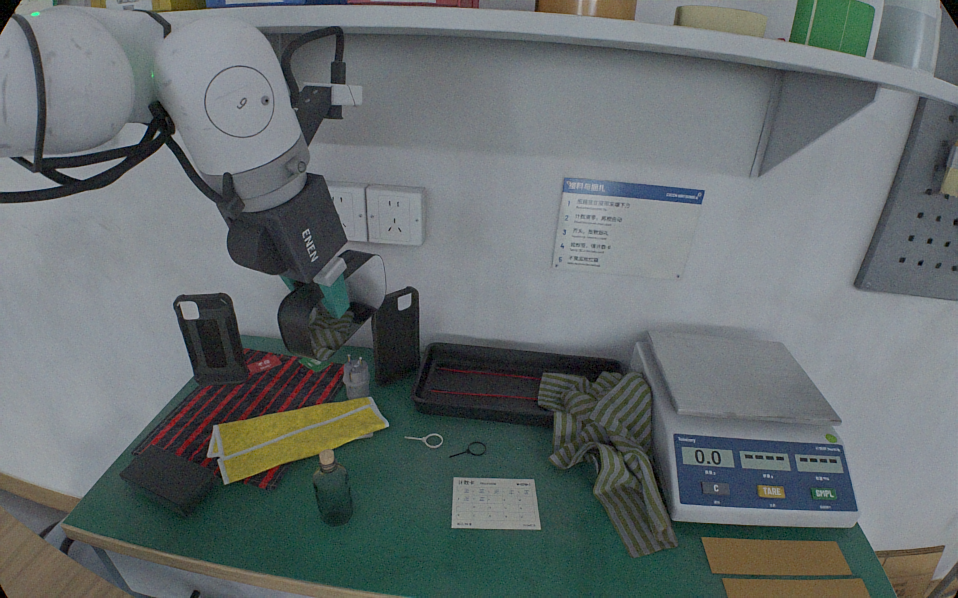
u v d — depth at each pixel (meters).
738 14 0.398
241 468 0.585
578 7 0.413
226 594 0.512
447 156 0.698
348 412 0.691
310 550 0.503
